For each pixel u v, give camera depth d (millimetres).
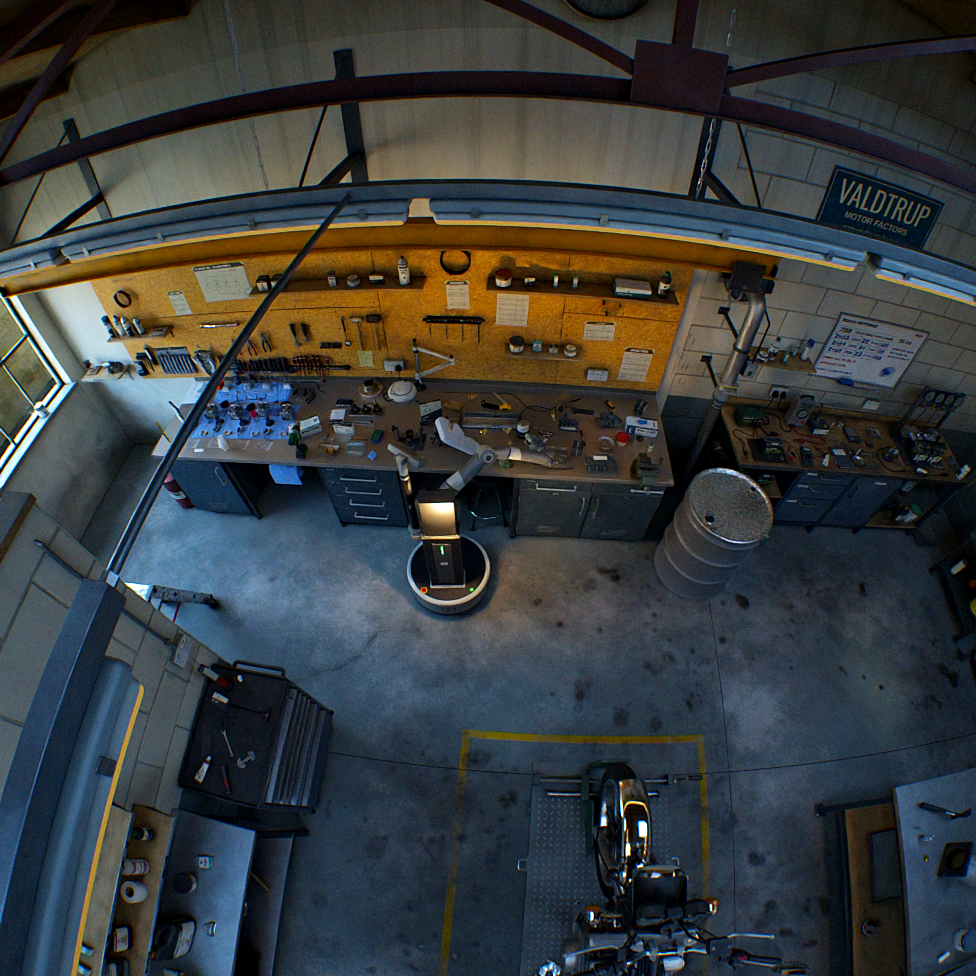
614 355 3374
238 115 999
